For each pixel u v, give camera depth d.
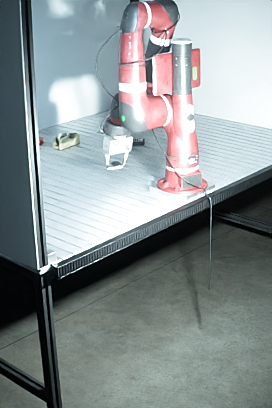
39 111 3.864
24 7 2.016
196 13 3.913
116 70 4.231
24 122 2.141
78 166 3.294
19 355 3.198
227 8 3.761
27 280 3.890
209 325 3.411
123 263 4.062
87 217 2.734
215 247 4.228
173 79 2.791
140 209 2.787
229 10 3.756
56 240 2.535
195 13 3.918
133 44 2.640
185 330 3.375
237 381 2.972
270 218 4.613
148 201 2.864
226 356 3.155
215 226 4.516
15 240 2.360
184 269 3.973
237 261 4.046
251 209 4.764
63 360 3.159
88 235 2.569
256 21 3.662
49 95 3.889
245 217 4.082
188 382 2.980
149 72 2.867
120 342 3.292
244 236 4.362
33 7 3.647
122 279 3.881
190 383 2.973
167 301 3.643
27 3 2.022
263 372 3.025
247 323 3.414
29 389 2.636
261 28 3.655
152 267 4.006
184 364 3.109
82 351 3.226
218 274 3.904
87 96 4.106
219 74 3.937
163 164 3.291
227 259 4.074
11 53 2.089
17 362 3.145
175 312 3.537
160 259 4.098
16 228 2.335
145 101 2.753
